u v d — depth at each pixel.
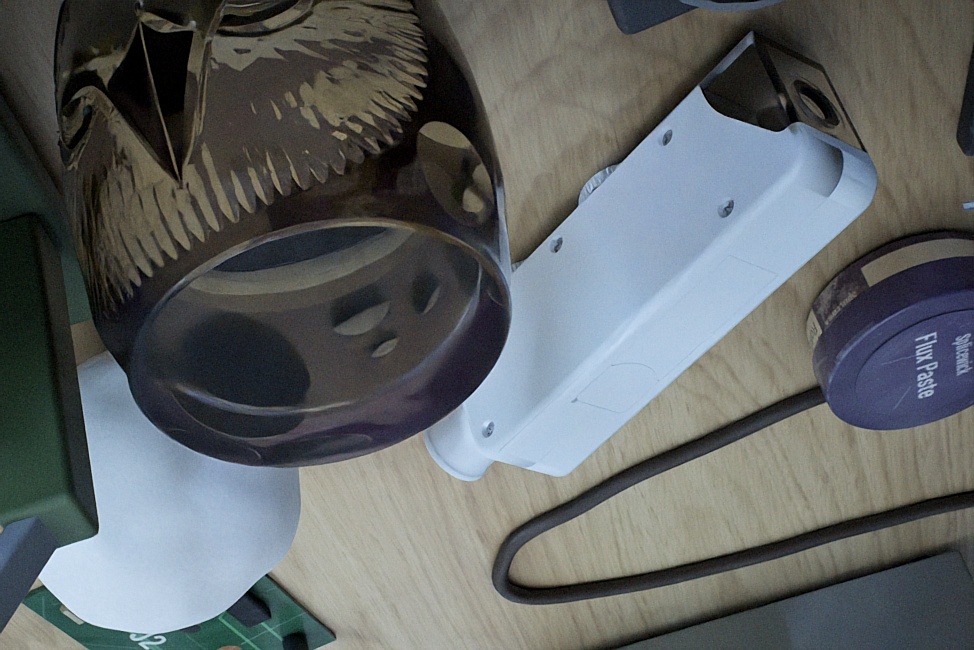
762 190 0.396
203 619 0.443
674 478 0.565
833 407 0.507
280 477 0.434
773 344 0.520
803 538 0.608
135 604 0.423
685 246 0.411
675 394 0.528
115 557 0.414
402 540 0.557
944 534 0.633
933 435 0.579
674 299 0.415
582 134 0.433
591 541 0.583
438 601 0.591
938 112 0.457
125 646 0.565
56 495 0.346
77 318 0.420
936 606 0.623
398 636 0.603
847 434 0.567
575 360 0.431
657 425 0.539
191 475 0.415
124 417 0.416
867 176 0.402
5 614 0.347
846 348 0.488
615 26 0.408
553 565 0.590
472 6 0.394
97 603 0.424
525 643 0.627
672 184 0.419
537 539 0.575
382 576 0.571
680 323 0.422
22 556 0.347
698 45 0.419
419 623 0.599
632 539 0.588
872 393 0.506
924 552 0.641
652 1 0.389
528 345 0.446
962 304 0.482
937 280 0.480
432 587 0.583
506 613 0.607
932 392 0.512
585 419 0.445
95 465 0.413
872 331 0.482
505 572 0.576
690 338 0.428
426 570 0.574
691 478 0.567
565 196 0.449
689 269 0.409
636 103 0.429
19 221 0.388
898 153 0.466
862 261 0.494
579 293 0.436
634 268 0.422
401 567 0.569
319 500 0.530
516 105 0.421
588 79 0.419
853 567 0.637
